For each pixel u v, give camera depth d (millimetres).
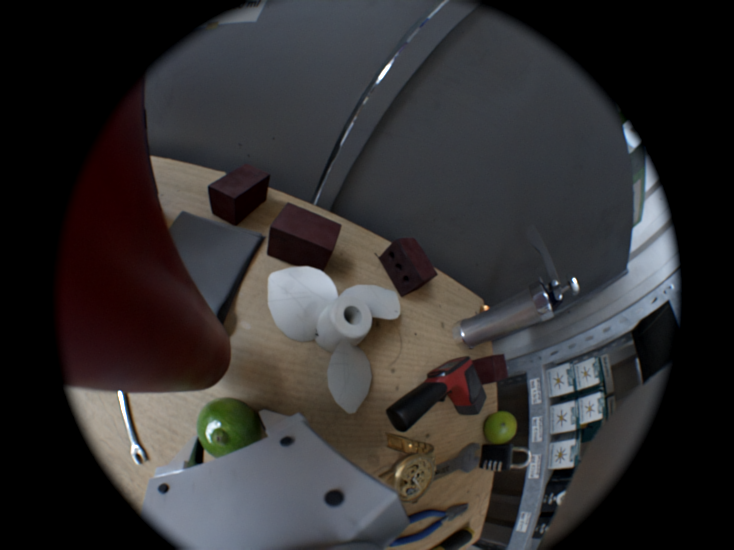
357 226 311
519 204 242
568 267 316
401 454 167
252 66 89
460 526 119
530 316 191
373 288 234
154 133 109
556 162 144
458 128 171
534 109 95
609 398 170
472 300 409
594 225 186
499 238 320
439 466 169
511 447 176
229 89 111
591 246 230
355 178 273
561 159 134
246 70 92
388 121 184
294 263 211
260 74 105
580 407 202
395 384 211
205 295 133
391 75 119
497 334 241
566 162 132
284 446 57
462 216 301
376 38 71
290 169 260
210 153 206
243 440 75
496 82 89
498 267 391
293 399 150
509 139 155
